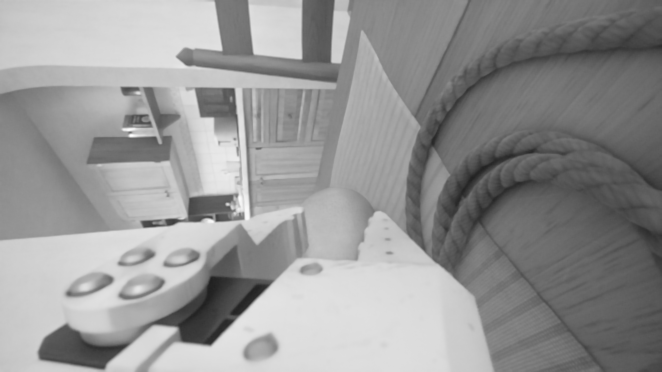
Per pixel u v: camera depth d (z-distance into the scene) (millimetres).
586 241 113
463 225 163
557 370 126
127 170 2813
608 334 108
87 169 3121
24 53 1587
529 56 123
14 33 1663
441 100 174
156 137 2952
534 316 135
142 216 3368
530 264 136
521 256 140
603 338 109
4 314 930
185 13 2035
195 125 2948
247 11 512
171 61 1731
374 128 287
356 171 341
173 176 2980
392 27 243
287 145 2527
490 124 153
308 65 561
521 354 142
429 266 58
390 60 250
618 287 104
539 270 132
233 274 79
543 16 123
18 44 1619
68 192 3067
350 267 60
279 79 1880
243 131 2294
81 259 1054
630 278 100
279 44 1995
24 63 1546
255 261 87
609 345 107
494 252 154
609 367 108
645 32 85
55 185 2866
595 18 99
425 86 205
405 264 59
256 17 2144
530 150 122
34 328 922
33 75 1581
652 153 93
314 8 509
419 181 210
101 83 1692
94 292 52
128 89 2375
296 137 2487
